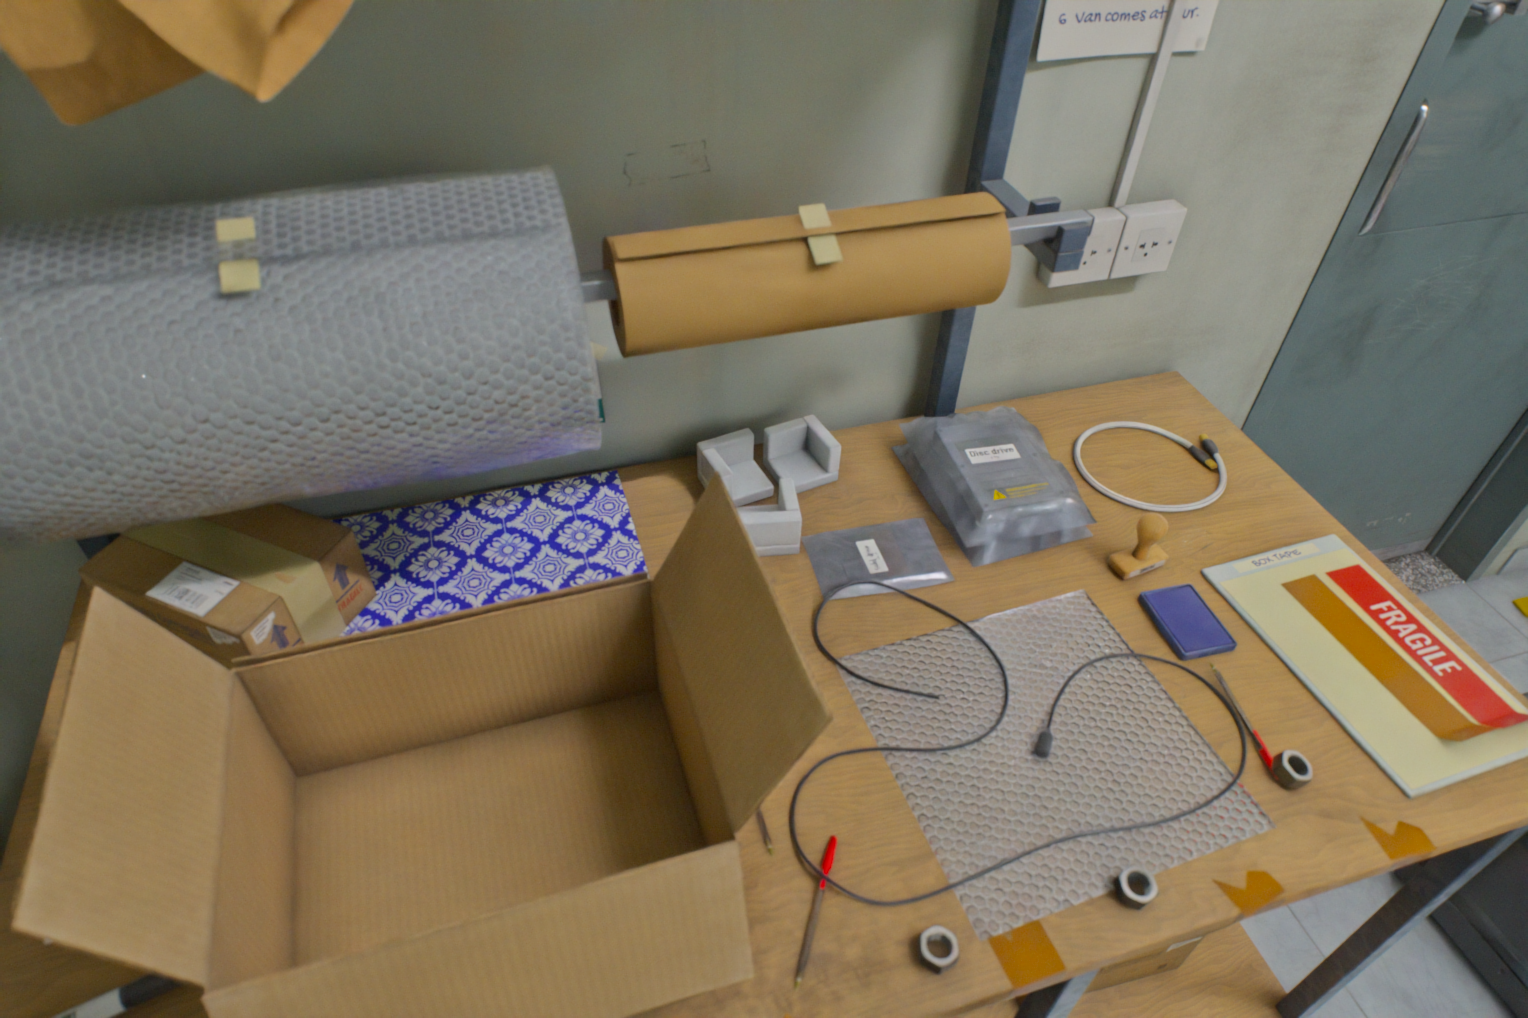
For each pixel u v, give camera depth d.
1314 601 1.038
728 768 0.674
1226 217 1.218
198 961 0.577
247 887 0.677
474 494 1.136
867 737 0.905
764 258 0.812
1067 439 1.242
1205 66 1.060
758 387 1.178
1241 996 1.351
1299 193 1.227
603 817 0.833
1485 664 0.988
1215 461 1.217
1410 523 2.122
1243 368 1.428
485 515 1.109
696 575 0.757
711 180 0.978
